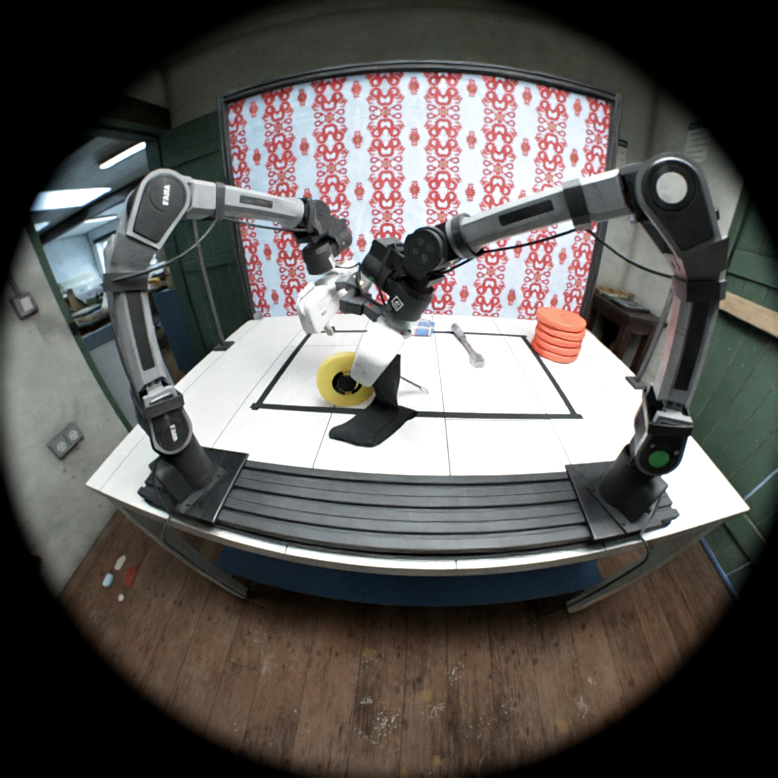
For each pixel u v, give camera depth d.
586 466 0.378
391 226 0.870
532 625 0.749
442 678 0.628
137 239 0.187
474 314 1.037
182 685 0.502
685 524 0.291
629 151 1.067
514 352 0.795
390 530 0.324
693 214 0.125
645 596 0.719
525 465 0.449
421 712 0.532
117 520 1.005
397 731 0.482
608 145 0.585
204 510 0.321
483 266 0.926
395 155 0.723
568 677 0.556
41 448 0.671
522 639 0.710
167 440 0.275
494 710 0.515
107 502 1.004
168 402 0.267
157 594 0.759
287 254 0.938
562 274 0.903
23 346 0.594
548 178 0.709
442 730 0.479
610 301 1.444
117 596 0.692
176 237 1.508
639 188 0.145
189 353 2.141
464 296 0.999
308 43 0.874
